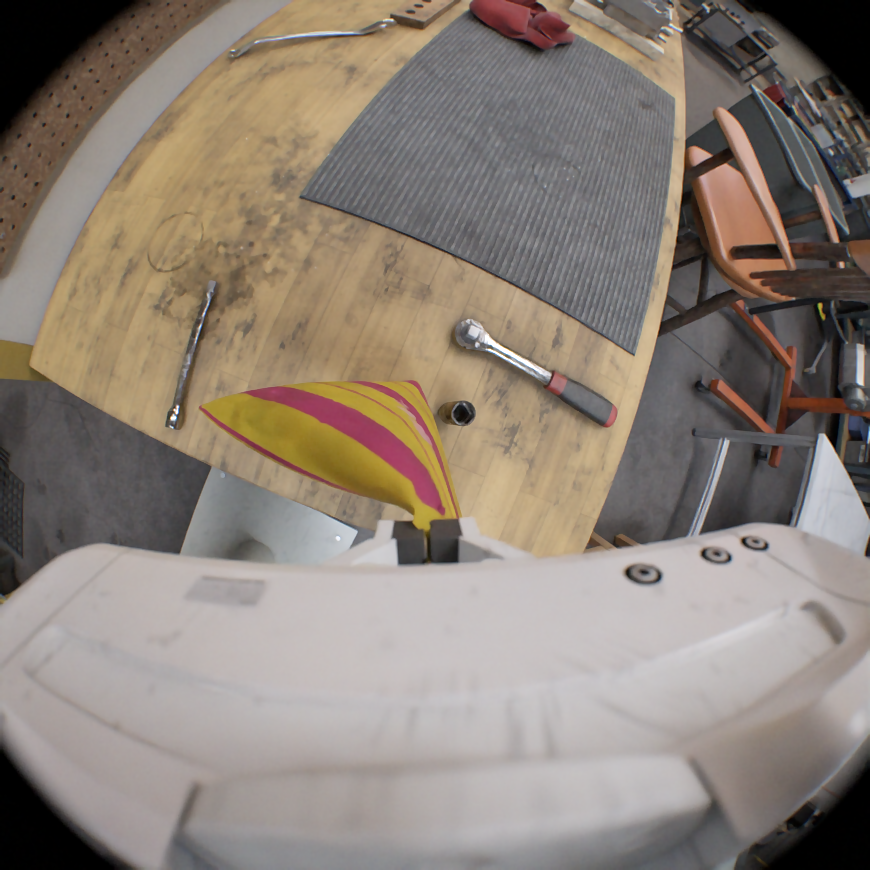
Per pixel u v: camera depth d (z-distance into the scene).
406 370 0.377
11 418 0.899
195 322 0.318
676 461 1.538
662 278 0.435
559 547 0.427
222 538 1.166
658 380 1.486
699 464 1.575
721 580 0.059
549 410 0.411
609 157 0.405
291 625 0.055
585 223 0.402
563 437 0.417
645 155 0.418
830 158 0.871
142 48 0.137
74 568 0.057
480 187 0.373
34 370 0.294
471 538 0.109
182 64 0.236
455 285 0.381
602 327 0.415
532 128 0.380
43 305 0.271
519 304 0.396
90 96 0.130
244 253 0.333
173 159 0.295
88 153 0.207
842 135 1.013
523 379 0.402
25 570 0.937
